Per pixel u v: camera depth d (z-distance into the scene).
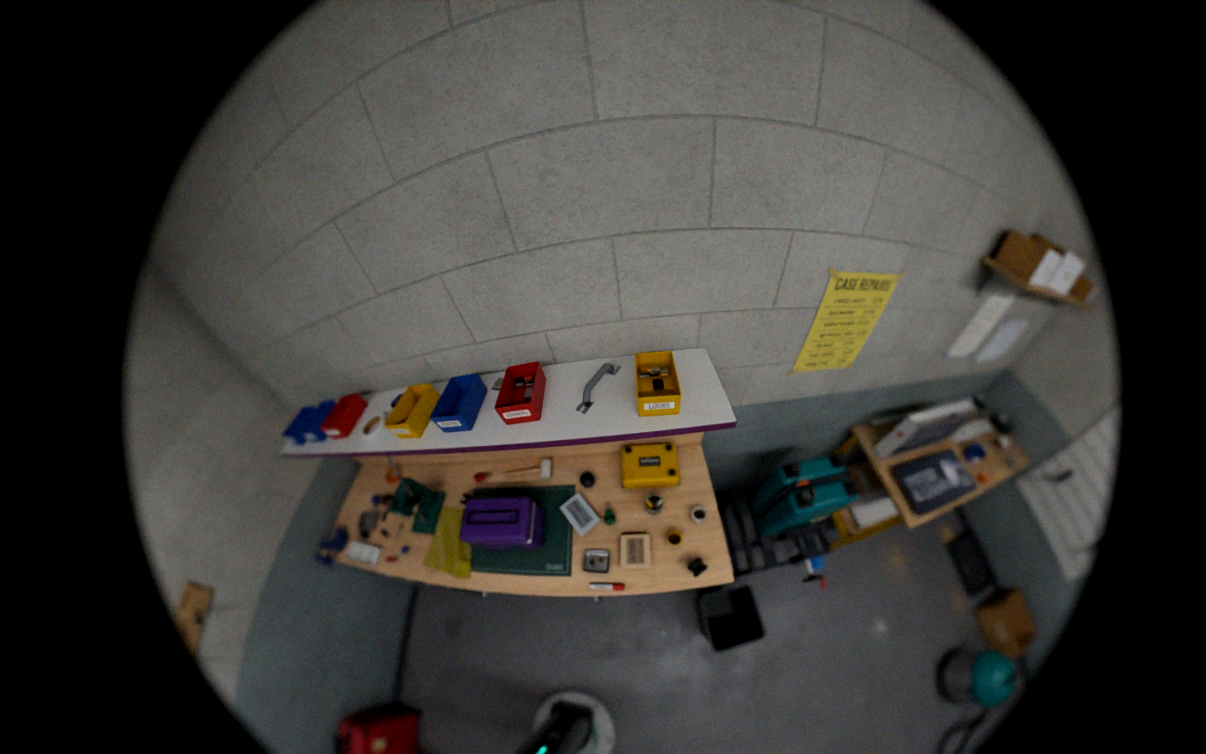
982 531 1.012
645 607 1.376
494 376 0.771
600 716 0.938
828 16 0.158
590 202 0.453
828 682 0.883
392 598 1.228
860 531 1.242
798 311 0.661
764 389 0.921
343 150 0.279
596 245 0.523
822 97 0.275
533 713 0.970
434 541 0.929
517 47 0.232
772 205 0.452
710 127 0.347
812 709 0.806
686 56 0.257
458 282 0.553
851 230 0.472
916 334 0.713
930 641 0.806
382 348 0.669
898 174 0.349
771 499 1.091
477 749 0.788
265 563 0.570
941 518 1.293
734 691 0.978
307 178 0.287
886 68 0.195
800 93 0.279
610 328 0.694
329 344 0.623
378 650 0.972
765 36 0.214
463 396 0.719
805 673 0.955
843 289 0.595
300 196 0.307
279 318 0.509
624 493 1.032
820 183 0.403
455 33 0.192
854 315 0.661
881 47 0.167
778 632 1.151
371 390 0.805
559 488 1.071
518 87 0.283
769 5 0.170
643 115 0.335
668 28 0.222
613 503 1.007
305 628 0.632
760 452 1.329
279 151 0.219
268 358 0.610
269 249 0.358
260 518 0.609
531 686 1.081
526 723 0.927
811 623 1.138
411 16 0.147
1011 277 0.353
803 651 1.042
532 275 0.564
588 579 0.817
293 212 0.324
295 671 0.475
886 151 0.320
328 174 0.301
